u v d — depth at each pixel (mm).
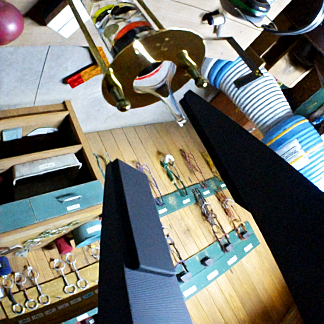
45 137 1845
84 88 1810
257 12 449
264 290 2469
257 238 2776
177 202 2468
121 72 175
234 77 2040
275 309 2405
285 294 2586
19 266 1514
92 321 1469
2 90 1390
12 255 1476
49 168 1547
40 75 1472
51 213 1353
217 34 630
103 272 51
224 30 641
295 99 2864
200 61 209
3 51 1155
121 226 56
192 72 207
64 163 1616
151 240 58
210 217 2527
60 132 1932
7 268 1343
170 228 2307
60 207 1399
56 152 1594
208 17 559
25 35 381
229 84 2099
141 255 51
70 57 1476
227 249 2401
